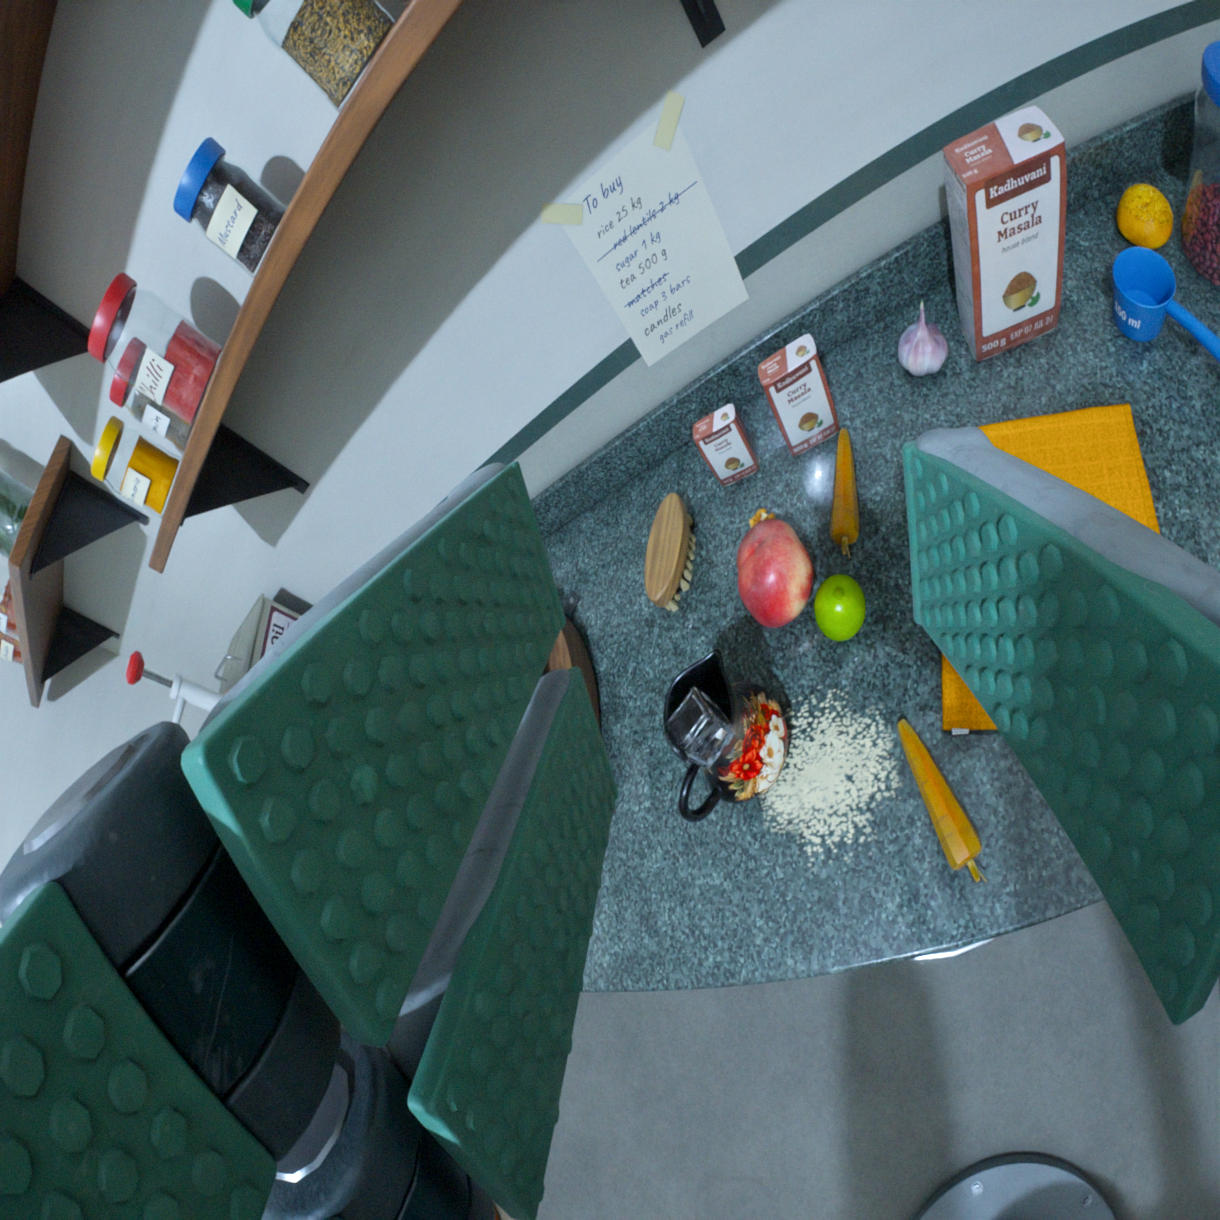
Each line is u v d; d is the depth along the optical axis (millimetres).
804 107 404
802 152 437
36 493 515
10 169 261
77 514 625
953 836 364
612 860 604
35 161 293
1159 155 334
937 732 419
